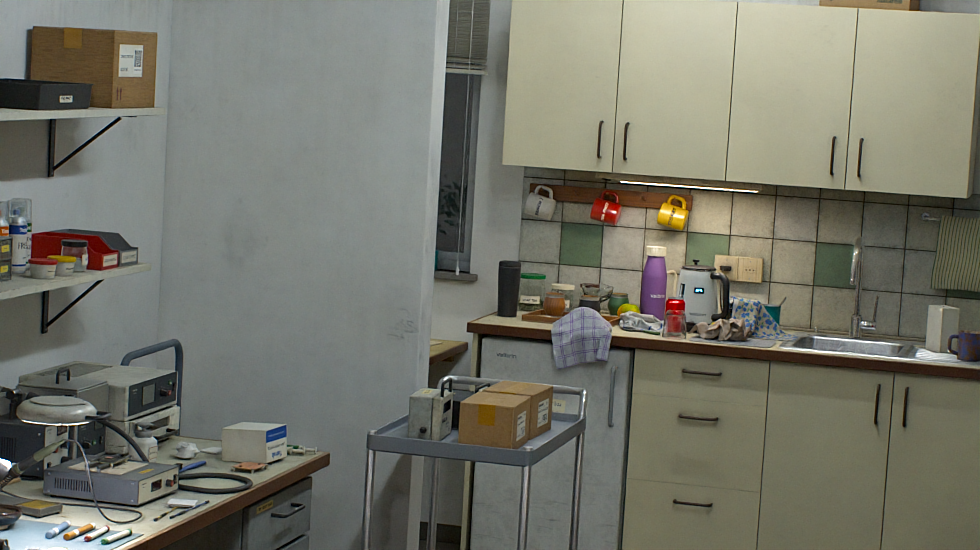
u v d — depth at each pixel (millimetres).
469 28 8121
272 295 6451
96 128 6034
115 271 5644
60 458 5292
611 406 7527
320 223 6396
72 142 5900
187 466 5418
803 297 7955
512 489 7682
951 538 7306
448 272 8267
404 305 6352
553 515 7652
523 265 8209
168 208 6512
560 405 7613
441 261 8376
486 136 8215
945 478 7295
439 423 5827
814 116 7576
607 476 7592
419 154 6304
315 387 6441
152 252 6464
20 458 5209
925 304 7848
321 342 6425
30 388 5367
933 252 7826
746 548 7483
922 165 7498
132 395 5546
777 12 7580
